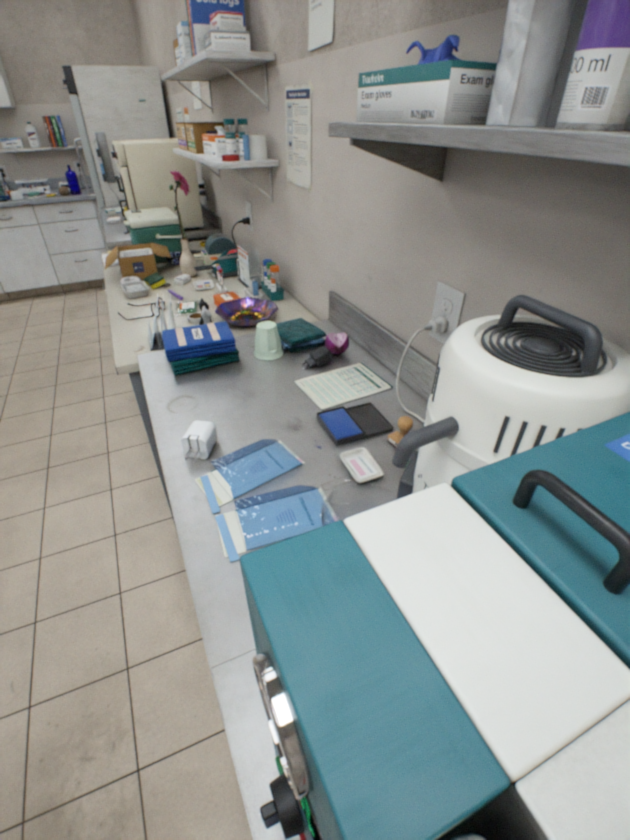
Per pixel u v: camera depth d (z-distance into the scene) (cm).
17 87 364.1
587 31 34.3
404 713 16.0
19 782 111.2
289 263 167.8
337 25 99.4
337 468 83.6
